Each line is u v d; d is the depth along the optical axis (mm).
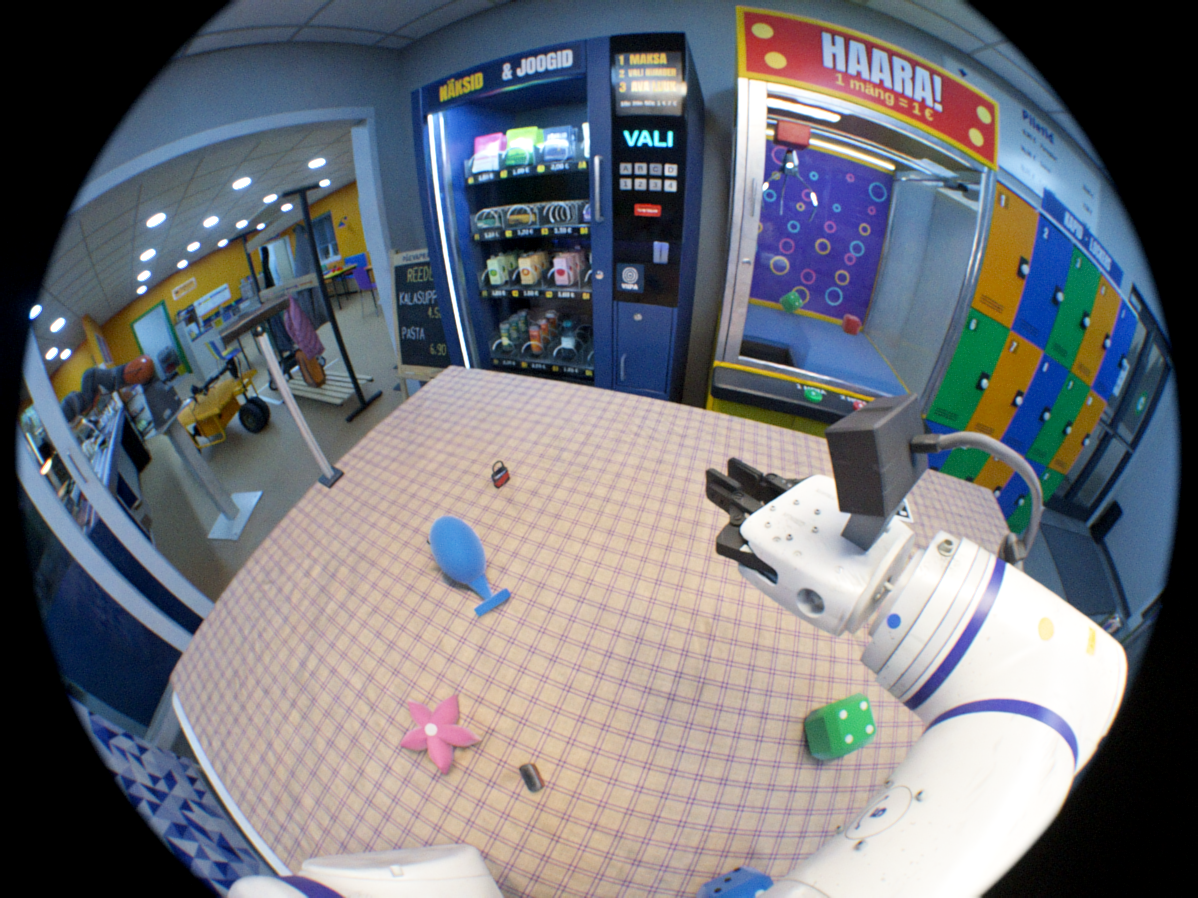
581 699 411
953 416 1057
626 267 922
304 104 693
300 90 614
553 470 752
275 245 6247
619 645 473
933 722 77
